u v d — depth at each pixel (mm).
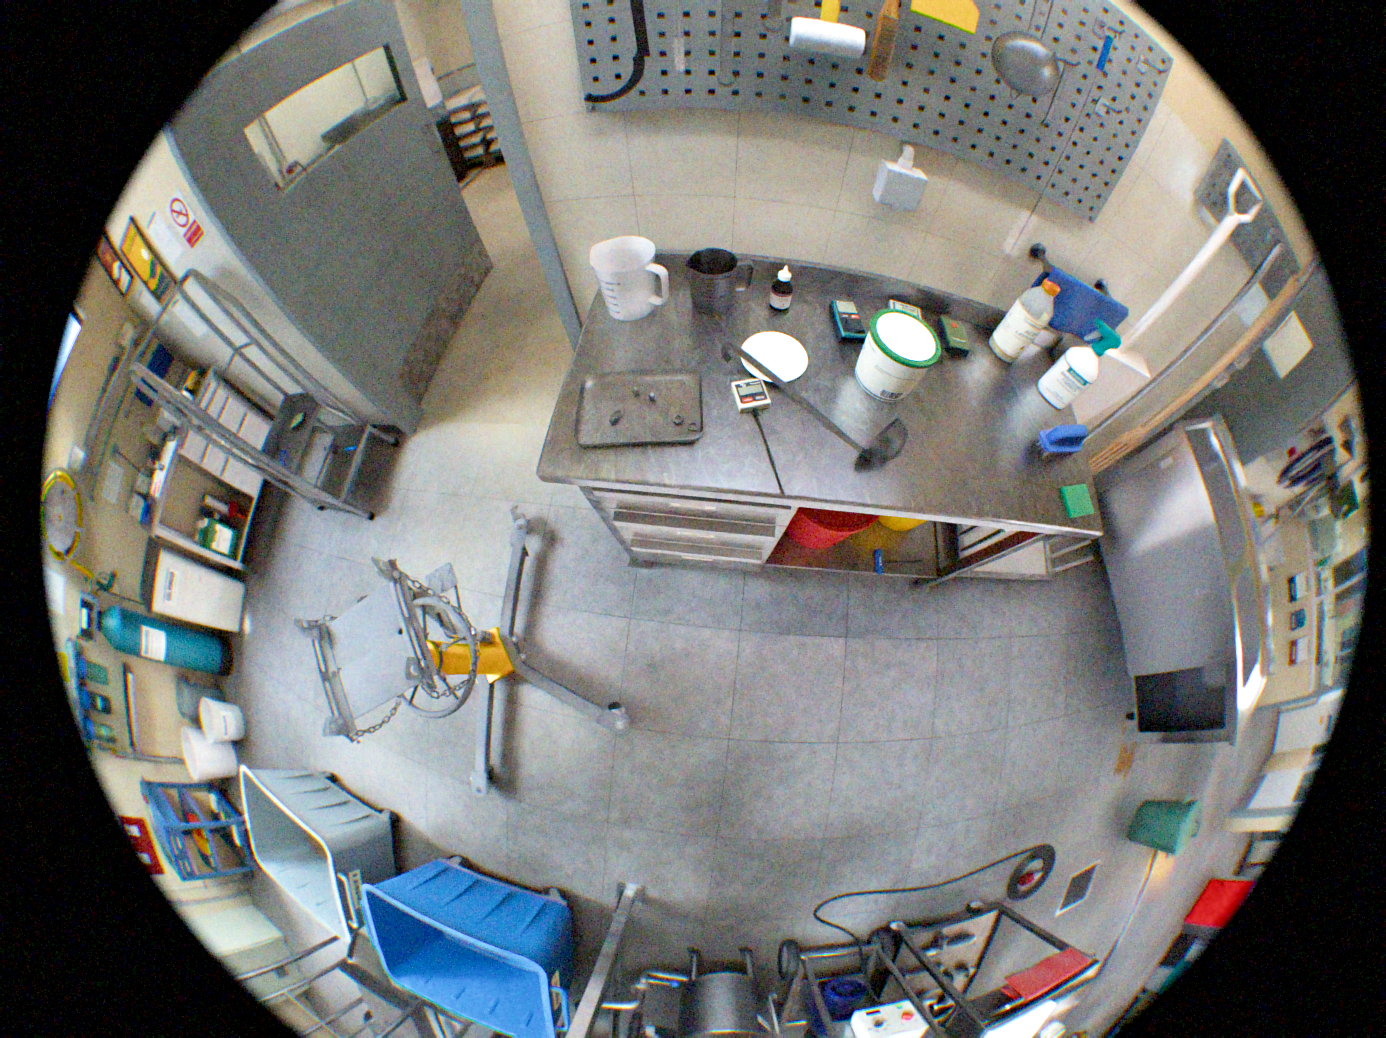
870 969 783
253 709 1166
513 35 287
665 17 287
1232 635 542
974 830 1112
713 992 667
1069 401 689
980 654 1383
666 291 708
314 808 754
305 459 1710
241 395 1285
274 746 1115
